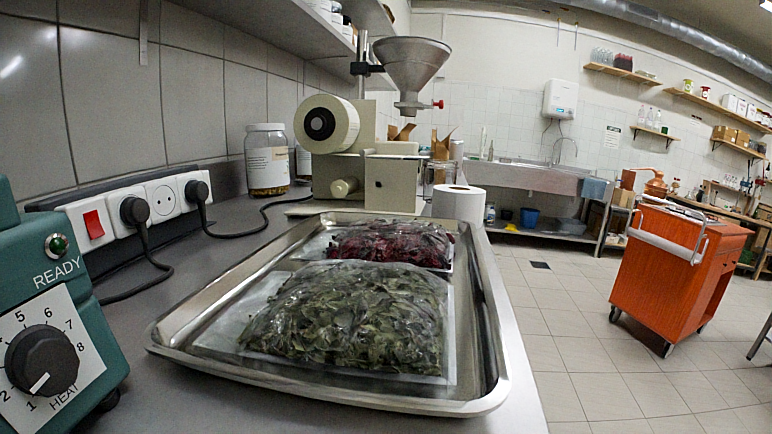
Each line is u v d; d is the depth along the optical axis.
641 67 2.621
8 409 0.055
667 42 2.406
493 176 2.838
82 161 0.277
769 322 1.298
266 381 0.135
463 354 0.198
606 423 1.118
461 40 2.772
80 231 0.195
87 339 0.101
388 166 0.478
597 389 1.315
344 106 0.443
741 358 1.463
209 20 0.443
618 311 1.845
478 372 0.181
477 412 0.130
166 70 0.388
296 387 0.135
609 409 1.191
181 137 0.479
